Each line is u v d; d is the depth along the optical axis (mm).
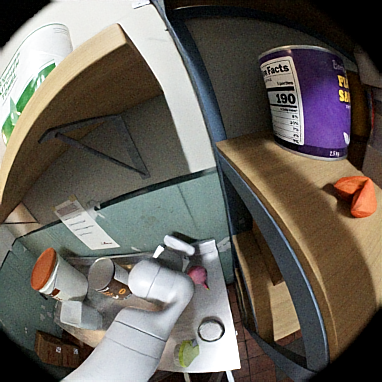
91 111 123
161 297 143
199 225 459
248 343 464
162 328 92
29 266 696
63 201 377
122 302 396
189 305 347
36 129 57
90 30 98
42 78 61
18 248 640
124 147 297
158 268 174
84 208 397
